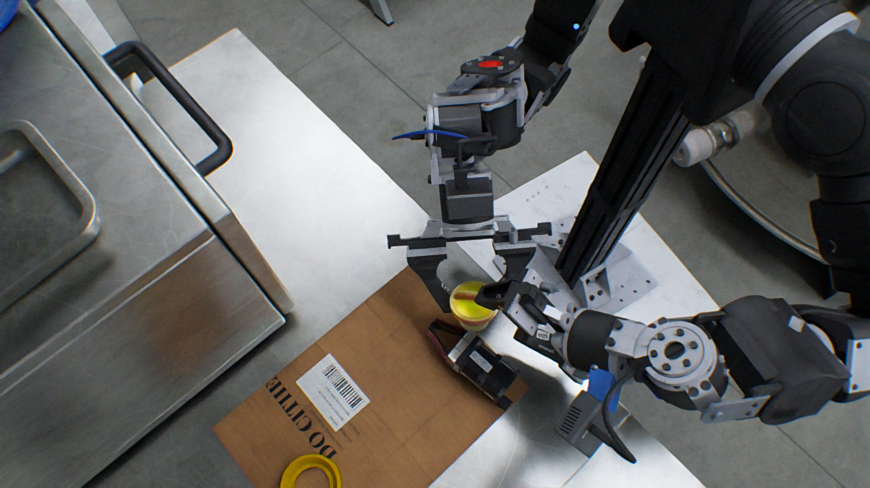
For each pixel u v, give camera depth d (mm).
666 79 613
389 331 691
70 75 521
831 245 503
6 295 413
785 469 1439
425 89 1958
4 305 419
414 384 664
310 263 733
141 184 471
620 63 2001
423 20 2093
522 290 487
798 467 1440
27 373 423
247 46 888
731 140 1452
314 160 799
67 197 461
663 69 609
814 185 1311
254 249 529
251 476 623
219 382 670
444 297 627
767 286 1648
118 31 815
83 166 479
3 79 520
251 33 2074
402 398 658
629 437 641
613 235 945
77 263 441
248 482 624
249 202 771
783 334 463
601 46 2035
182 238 449
